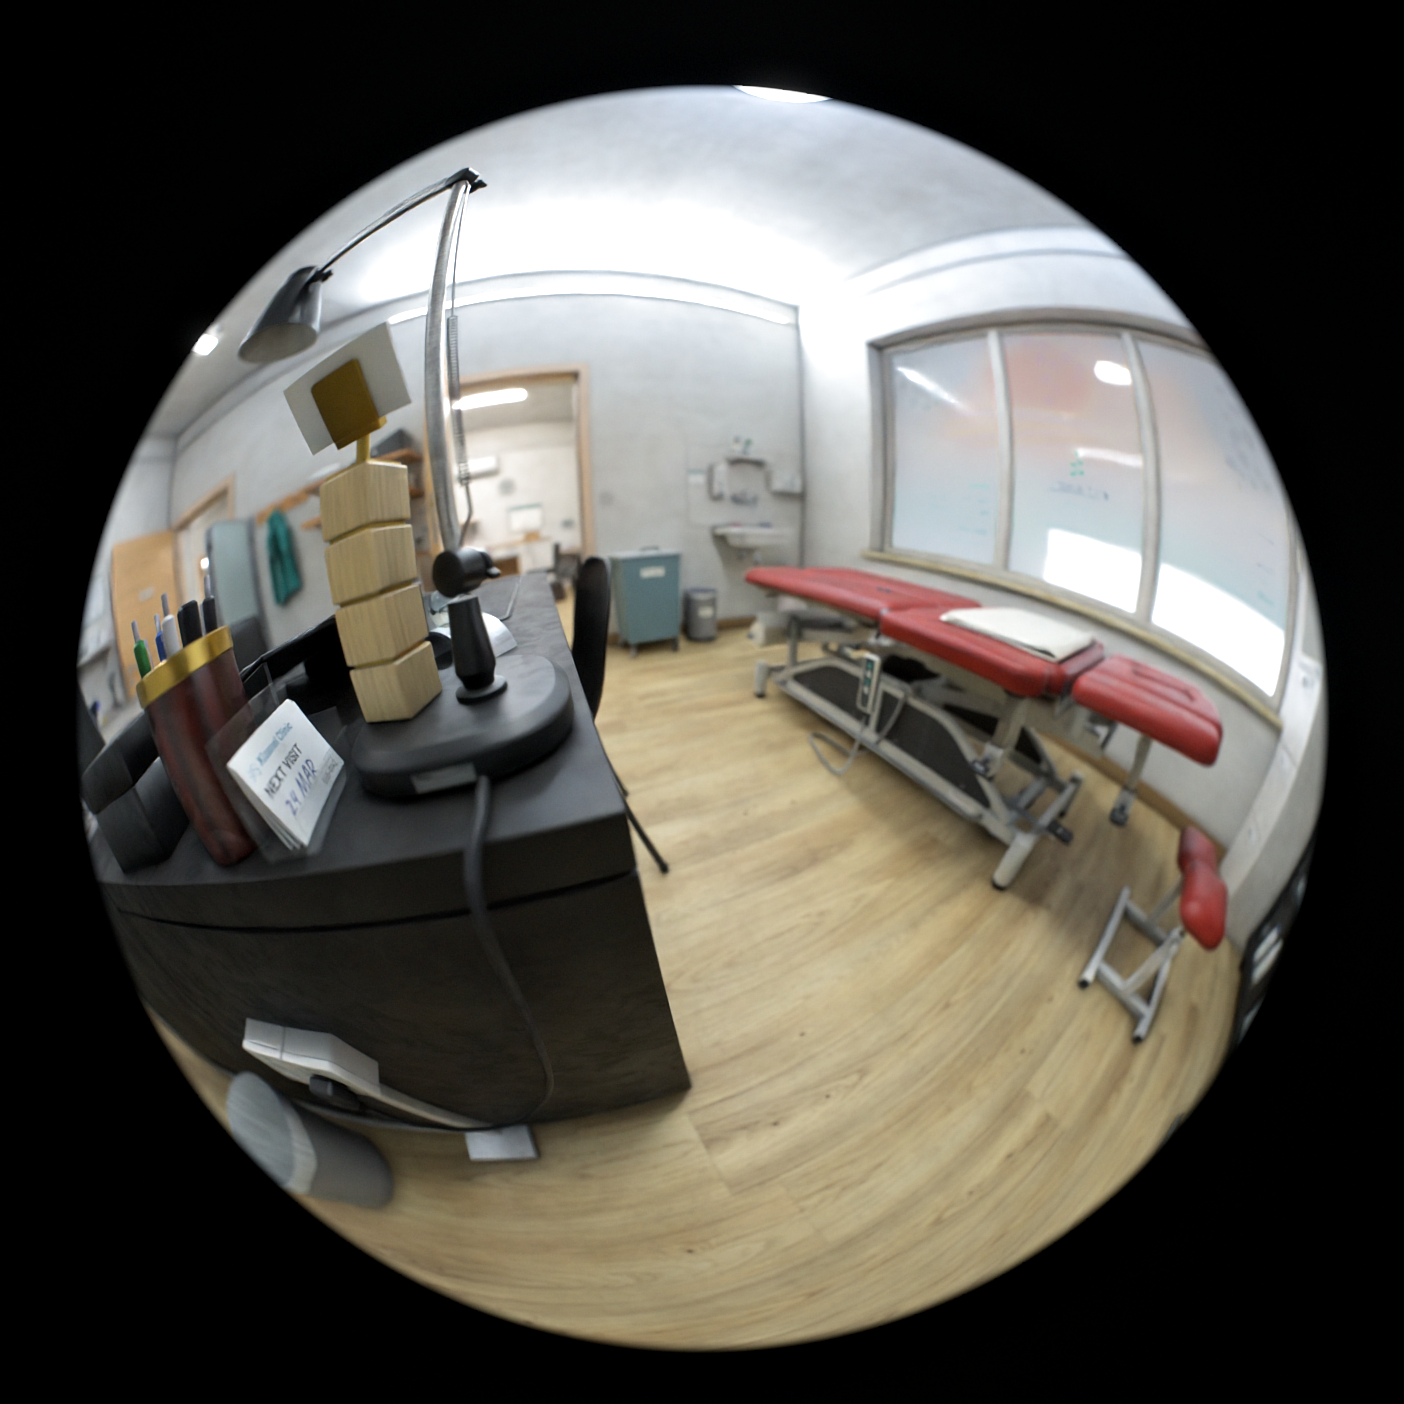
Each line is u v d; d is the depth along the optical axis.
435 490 0.151
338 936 0.120
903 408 1.899
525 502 5.632
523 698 0.201
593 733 0.218
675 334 1.940
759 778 1.381
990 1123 0.289
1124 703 0.441
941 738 1.068
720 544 2.889
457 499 5.080
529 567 5.785
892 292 1.258
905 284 1.134
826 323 1.890
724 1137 0.403
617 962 0.208
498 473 5.190
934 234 0.606
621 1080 0.344
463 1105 0.269
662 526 2.652
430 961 0.151
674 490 2.559
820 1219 0.216
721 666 2.410
